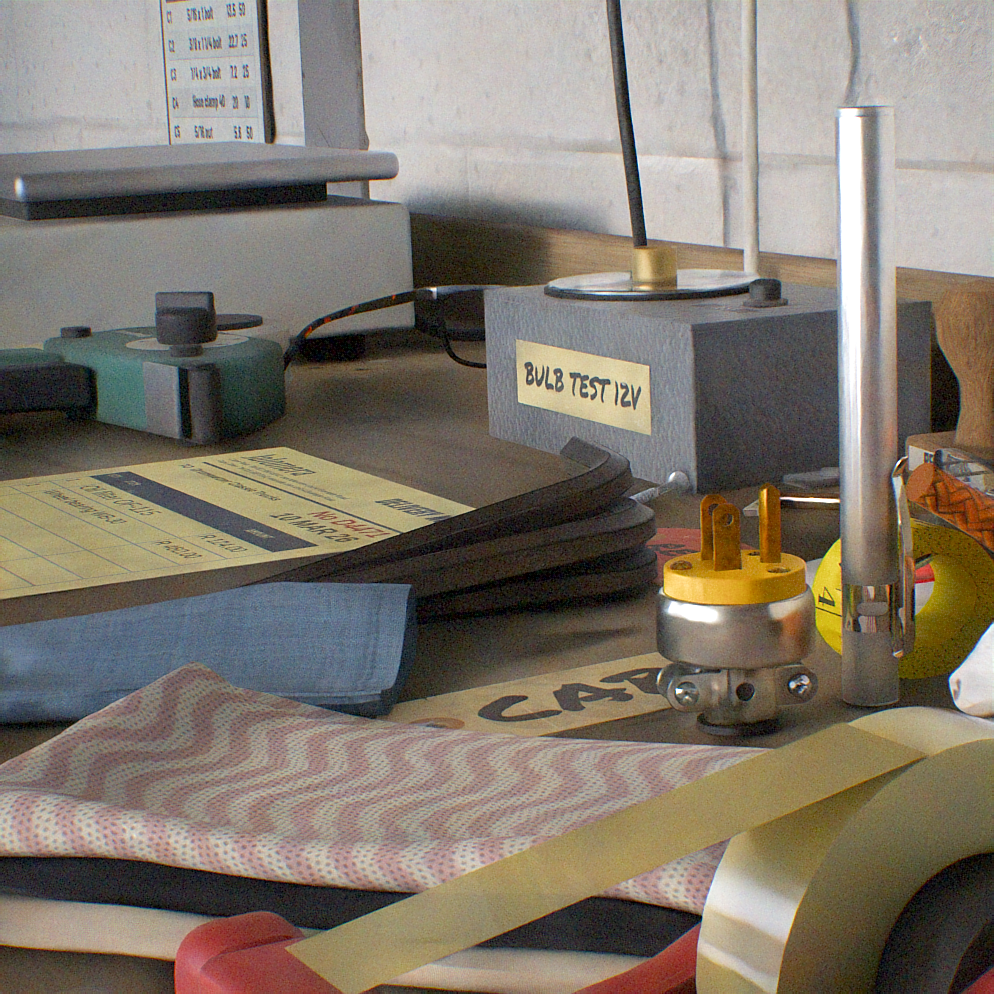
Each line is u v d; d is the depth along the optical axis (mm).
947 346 871
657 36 1302
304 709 594
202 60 1911
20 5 2359
